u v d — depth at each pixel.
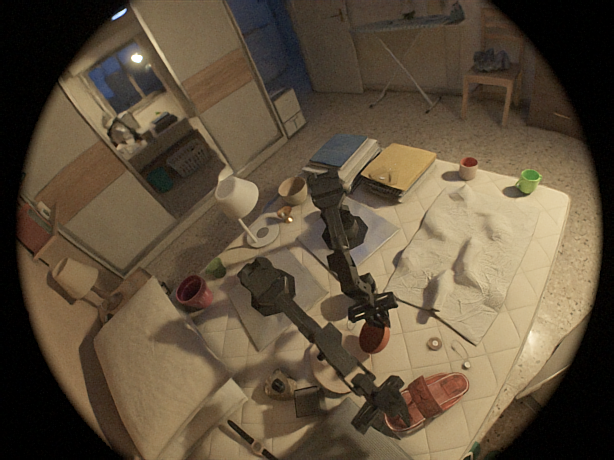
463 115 2.332
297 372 0.861
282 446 0.723
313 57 3.505
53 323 0.997
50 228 1.324
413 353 0.783
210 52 2.209
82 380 0.884
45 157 1.610
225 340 1.028
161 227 2.511
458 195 1.084
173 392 0.695
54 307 1.100
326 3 2.738
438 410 0.610
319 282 1.064
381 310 0.690
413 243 1.034
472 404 0.640
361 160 1.355
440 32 2.315
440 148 2.209
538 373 0.937
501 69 1.940
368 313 0.709
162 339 0.819
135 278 1.546
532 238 0.875
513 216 0.955
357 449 0.599
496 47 2.058
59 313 1.105
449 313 0.819
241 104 2.632
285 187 1.451
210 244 2.377
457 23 1.888
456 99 2.640
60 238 1.802
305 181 1.366
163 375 0.728
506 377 0.657
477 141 2.118
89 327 1.262
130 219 2.268
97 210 2.037
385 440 0.597
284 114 2.985
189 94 2.235
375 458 0.573
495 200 1.030
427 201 1.152
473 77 2.007
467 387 0.658
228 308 1.128
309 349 0.900
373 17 2.642
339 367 0.548
